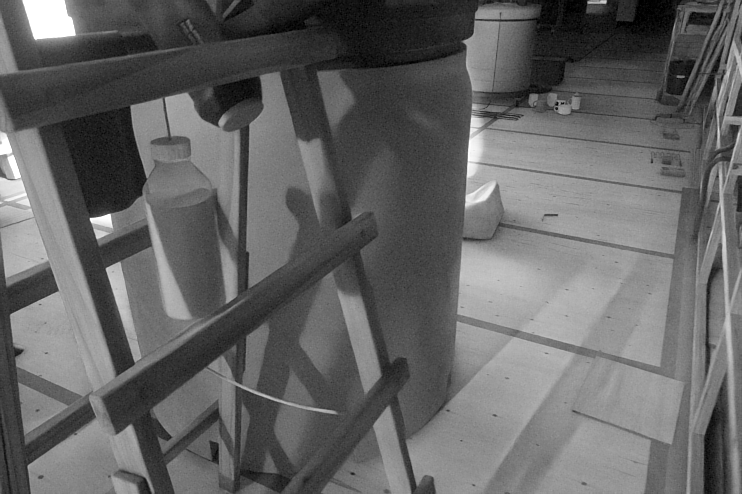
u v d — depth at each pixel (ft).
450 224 4.644
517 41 16.388
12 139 1.593
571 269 8.029
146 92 1.735
